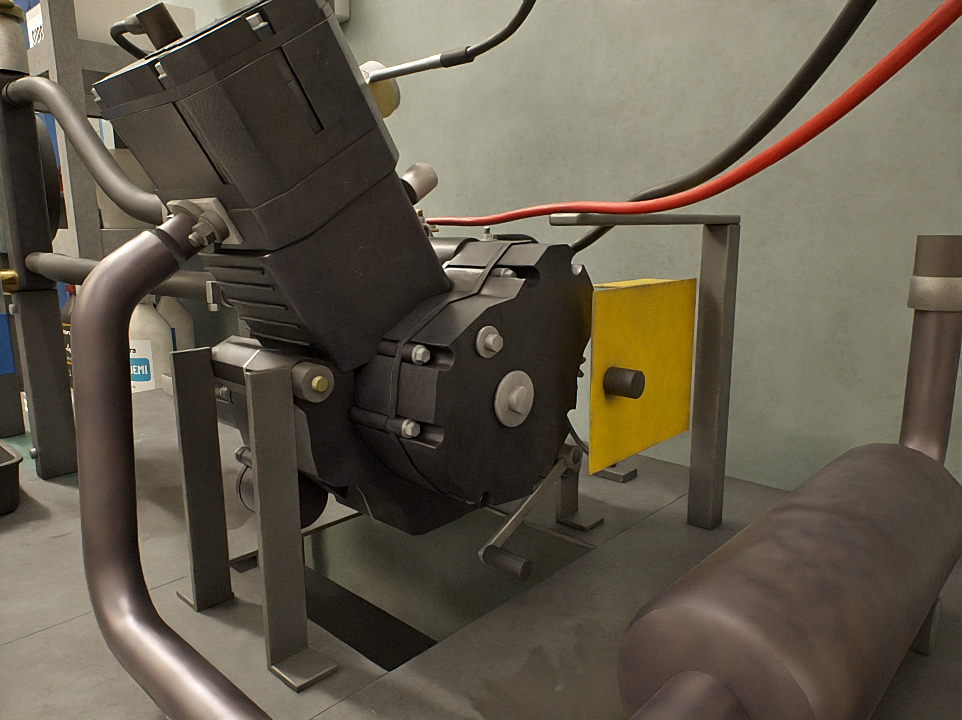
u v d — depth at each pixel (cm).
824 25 68.1
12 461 68.8
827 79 68.6
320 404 45.3
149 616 39.5
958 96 61.7
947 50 61.8
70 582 56.1
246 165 37.7
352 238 43.0
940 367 52.6
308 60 38.9
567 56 88.5
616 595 53.4
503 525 53.7
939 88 62.5
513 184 97.6
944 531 41.2
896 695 41.9
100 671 44.8
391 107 49.3
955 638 47.6
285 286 42.2
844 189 69.0
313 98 39.4
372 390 45.7
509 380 46.2
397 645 111.2
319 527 66.1
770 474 78.4
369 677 43.9
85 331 38.1
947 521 42.1
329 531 144.8
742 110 74.6
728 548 34.7
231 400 53.4
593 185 88.7
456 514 56.4
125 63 124.5
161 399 115.8
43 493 75.1
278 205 39.1
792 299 73.9
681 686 27.8
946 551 40.6
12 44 70.8
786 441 76.6
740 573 30.9
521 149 95.7
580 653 46.2
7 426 95.2
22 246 73.8
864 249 68.5
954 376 53.0
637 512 68.7
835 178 69.4
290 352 48.6
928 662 45.0
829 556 33.0
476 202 102.9
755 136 37.4
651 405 58.2
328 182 40.9
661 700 27.2
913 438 54.4
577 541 63.0
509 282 47.2
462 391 43.5
